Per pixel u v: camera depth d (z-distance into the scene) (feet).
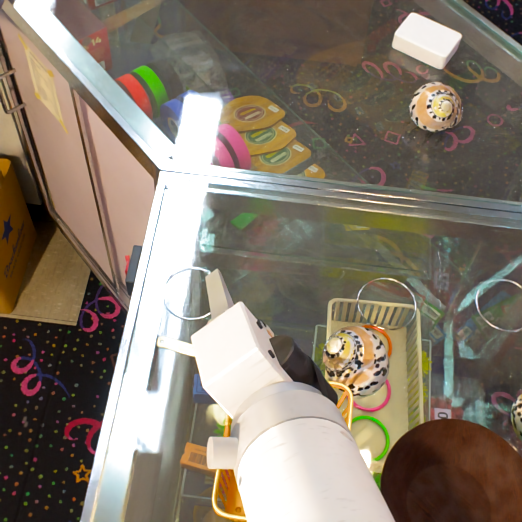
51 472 6.183
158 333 3.392
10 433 6.330
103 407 6.480
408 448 3.044
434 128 3.922
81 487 6.133
